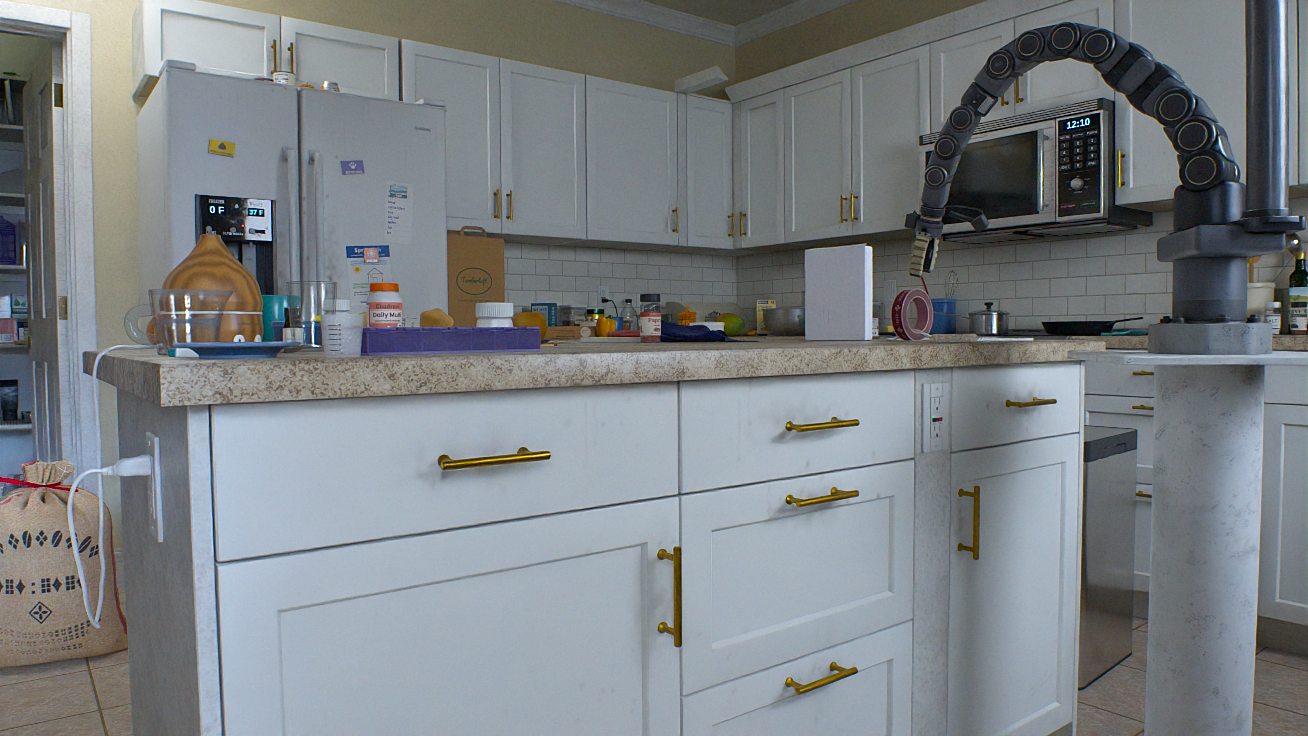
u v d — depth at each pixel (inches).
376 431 35.01
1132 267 128.84
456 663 37.72
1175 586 50.95
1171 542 51.15
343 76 131.82
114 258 124.92
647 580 43.55
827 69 157.97
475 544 37.78
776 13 182.81
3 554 93.32
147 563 41.64
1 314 174.55
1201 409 49.62
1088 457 86.69
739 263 197.40
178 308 43.72
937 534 58.21
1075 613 70.30
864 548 54.12
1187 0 110.14
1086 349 67.55
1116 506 92.15
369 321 54.69
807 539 50.95
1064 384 67.93
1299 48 100.18
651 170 167.64
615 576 42.71
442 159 122.36
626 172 164.12
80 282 121.89
